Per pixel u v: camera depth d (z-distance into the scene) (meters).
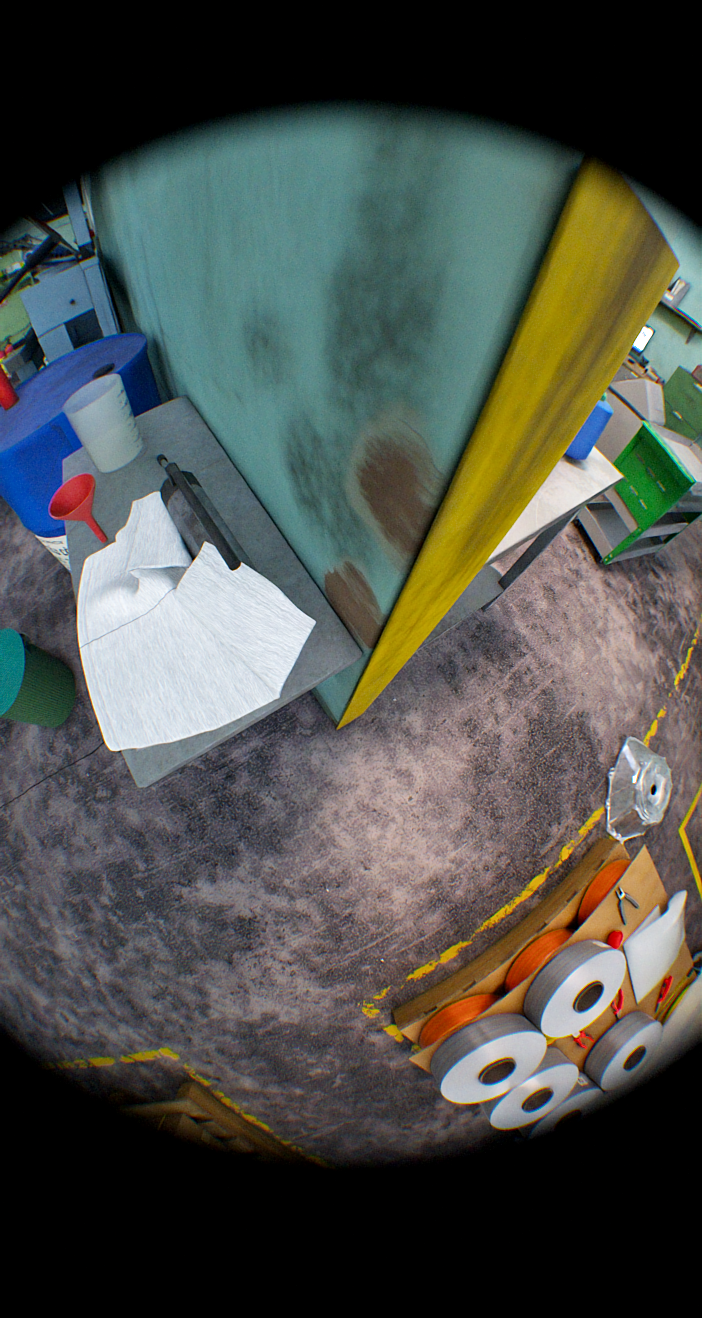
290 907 0.883
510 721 1.184
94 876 0.801
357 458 0.189
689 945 0.724
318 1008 0.715
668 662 1.370
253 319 0.181
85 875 0.793
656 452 0.913
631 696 1.271
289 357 0.180
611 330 0.071
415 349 0.104
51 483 0.524
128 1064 0.403
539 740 1.165
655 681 1.316
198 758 1.036
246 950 0.794
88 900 0.752
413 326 0.096
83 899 0.748
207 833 0.947
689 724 1.248
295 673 0.365
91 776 0.947
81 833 0.856
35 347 0.650
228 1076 0.487
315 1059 0.589
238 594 0.327
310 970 0.787
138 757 0.312
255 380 0.243
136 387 0.560
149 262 0.293
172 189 0.106
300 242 0.095
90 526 0.361
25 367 0.593
